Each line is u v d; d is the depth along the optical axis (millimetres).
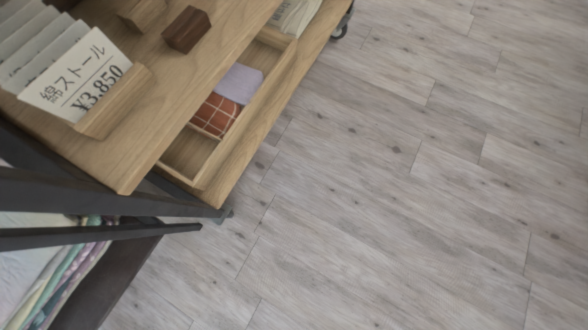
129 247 438
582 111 744
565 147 702
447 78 798
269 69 585
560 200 647
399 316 558
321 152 711
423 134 726
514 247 607
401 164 693
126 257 432
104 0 289
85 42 177
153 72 248
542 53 828
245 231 634
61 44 178
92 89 200
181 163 500
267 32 569
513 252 603
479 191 660
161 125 225
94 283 418
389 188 668
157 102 235
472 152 702
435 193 660
